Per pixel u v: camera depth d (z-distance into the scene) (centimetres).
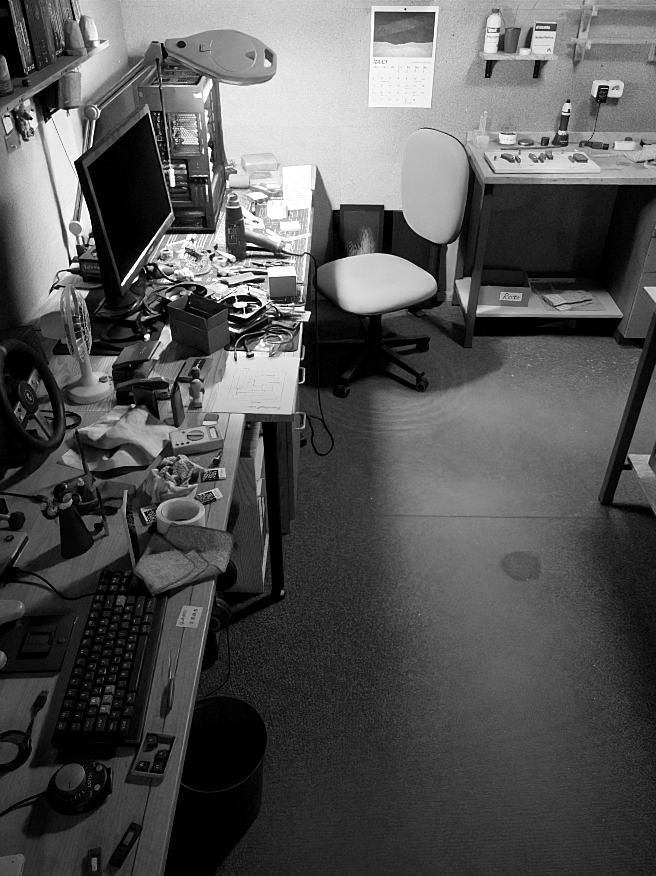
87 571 148.5
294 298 248.1
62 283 257.4
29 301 237.1
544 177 317.6
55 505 143.8
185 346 222.1
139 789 112.5
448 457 299.2
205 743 185.9
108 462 172.2
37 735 119.7
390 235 390.9
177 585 143.1
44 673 129.1
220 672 216.3
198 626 137.5
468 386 342.4
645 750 197.4
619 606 237.1
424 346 364.3
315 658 220.4
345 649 223.1
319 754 195.9
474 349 370.2
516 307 373.0
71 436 185.2
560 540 261.1
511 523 268.0
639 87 349.1
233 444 182.8
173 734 119.9
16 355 196.7
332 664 218.7
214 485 170.6
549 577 247.0
